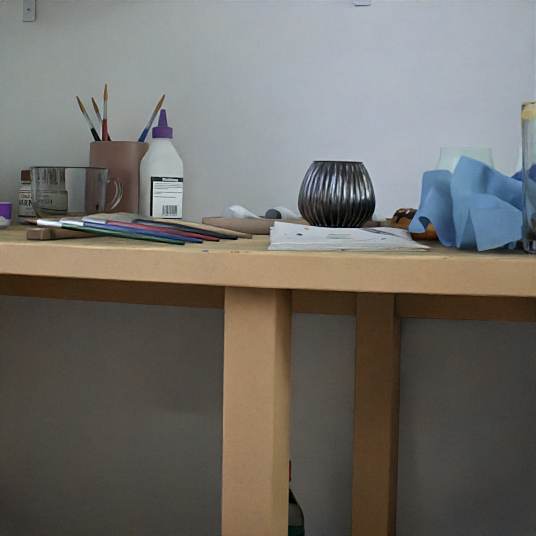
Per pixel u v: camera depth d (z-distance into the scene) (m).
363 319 1.621
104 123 1.787
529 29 1.630
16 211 1.916
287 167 1.749
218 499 1.756
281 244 1.160
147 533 1.795
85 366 1.852
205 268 1.131
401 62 1.696
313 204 1.356
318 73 1.741
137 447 1.810
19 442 1.889
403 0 1.700
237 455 1.139
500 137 1.636
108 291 1.778
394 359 1.614
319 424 1.706
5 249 1.215
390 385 1.601
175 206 1.625
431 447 1.643
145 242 1.276
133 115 1.848
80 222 1.321
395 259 1.064
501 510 1.599
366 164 1.705
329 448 1.698
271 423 1.128
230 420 1.144
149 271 1.153
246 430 1.137
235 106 1.786
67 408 1.860
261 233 1.546
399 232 1.276
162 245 1.215
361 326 1.621
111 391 1.833
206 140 1.800
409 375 1.662
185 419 1.784
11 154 1.926
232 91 1.789
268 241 1.348
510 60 1.638
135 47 1.854
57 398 1.867
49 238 1.283
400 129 1.690
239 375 1.143
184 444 1.782
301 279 1.095
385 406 1.601
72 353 1.862
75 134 1.884
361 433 1.611
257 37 1.780
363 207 1.354
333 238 1.270
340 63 1.729
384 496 1.592
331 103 1.731
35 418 1.880
